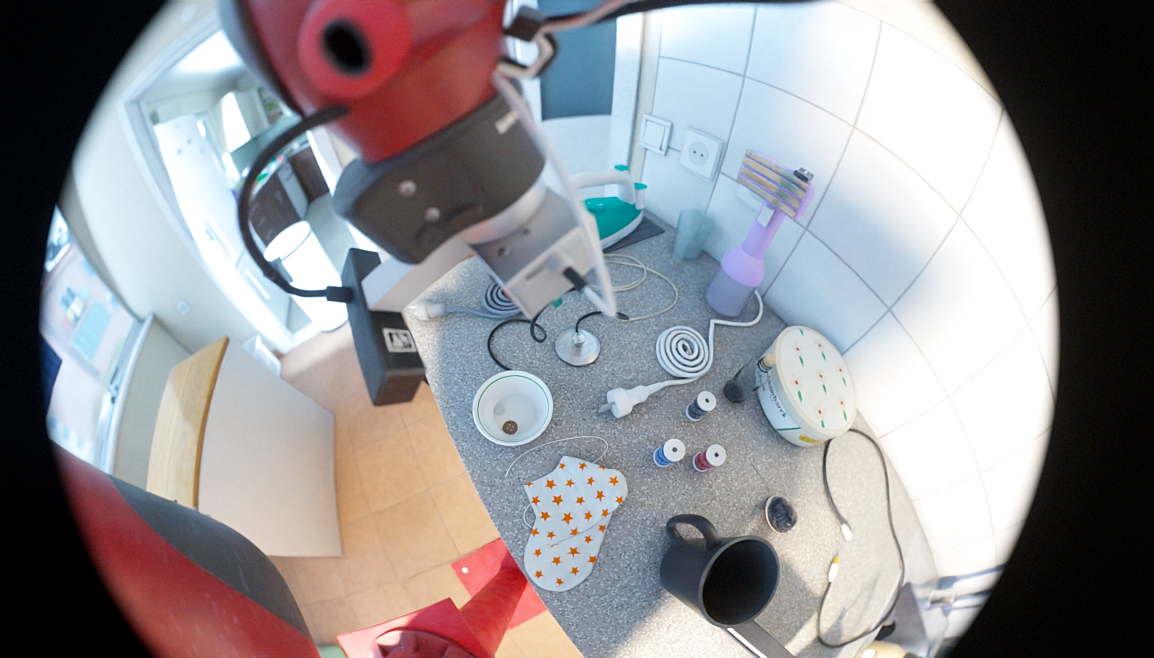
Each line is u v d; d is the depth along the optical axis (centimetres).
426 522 99.0
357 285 15.1
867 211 21.5
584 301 47.9
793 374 31.2
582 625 21.0
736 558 19.8
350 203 8.6
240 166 171.3
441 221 11.7
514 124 9.5
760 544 16.4
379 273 15.2
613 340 43.2
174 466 30.4
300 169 258.9
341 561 82.5
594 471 29.8
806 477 28.0
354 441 118.6
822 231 30.6
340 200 9.0
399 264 15.0
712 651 16.4
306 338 157.3
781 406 30.9
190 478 30.8
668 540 26.5
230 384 58.9
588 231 9.6
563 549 26.6
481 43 5.8
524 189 12.2
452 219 11.6
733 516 27.0
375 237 10.6
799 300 40.1
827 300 34.4
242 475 51.9
